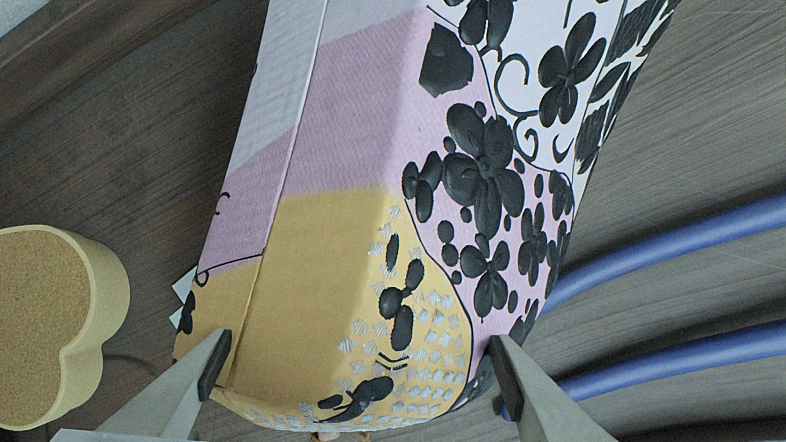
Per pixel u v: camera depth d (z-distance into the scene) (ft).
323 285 0.427
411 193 0.393
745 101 0.798
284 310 0.460
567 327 0.890
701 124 0.806
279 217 0.496
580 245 0.861
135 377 1.234
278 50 0.562
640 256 0.780
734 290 0.816
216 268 0.576
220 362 0.481
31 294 1.083
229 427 1.167
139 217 1.172
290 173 0.496
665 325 0.839
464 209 0.402
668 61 0.810
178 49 1.082
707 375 0.836
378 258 0.393
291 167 0.496
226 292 0.546
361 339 0.393
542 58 0.415
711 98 0.803
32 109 1.185
